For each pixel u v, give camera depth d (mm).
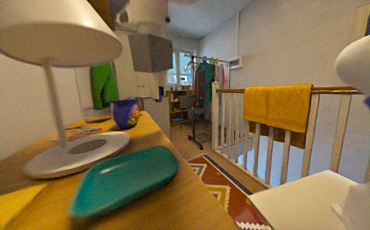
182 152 1627
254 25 1859
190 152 1622
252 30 1895
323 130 1283
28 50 206
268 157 980
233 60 2206
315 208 248
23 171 216
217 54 2675
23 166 231
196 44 3222
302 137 814
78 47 243
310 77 1338
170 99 2719
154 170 203
